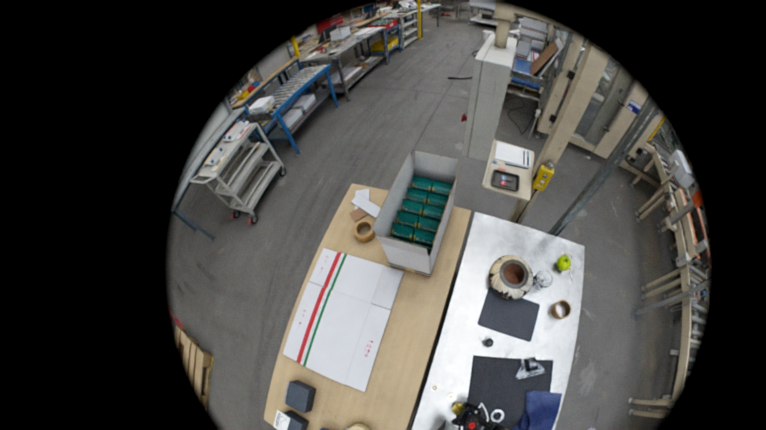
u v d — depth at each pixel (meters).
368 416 0.911
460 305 1.092
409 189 1.030
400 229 0.979
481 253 1.180
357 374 0.968
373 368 0.987
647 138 1.843
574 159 2.584
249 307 1.877
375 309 1.070
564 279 1.143
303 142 2.608
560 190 2.388
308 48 2.376
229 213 2.243
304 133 2.676
